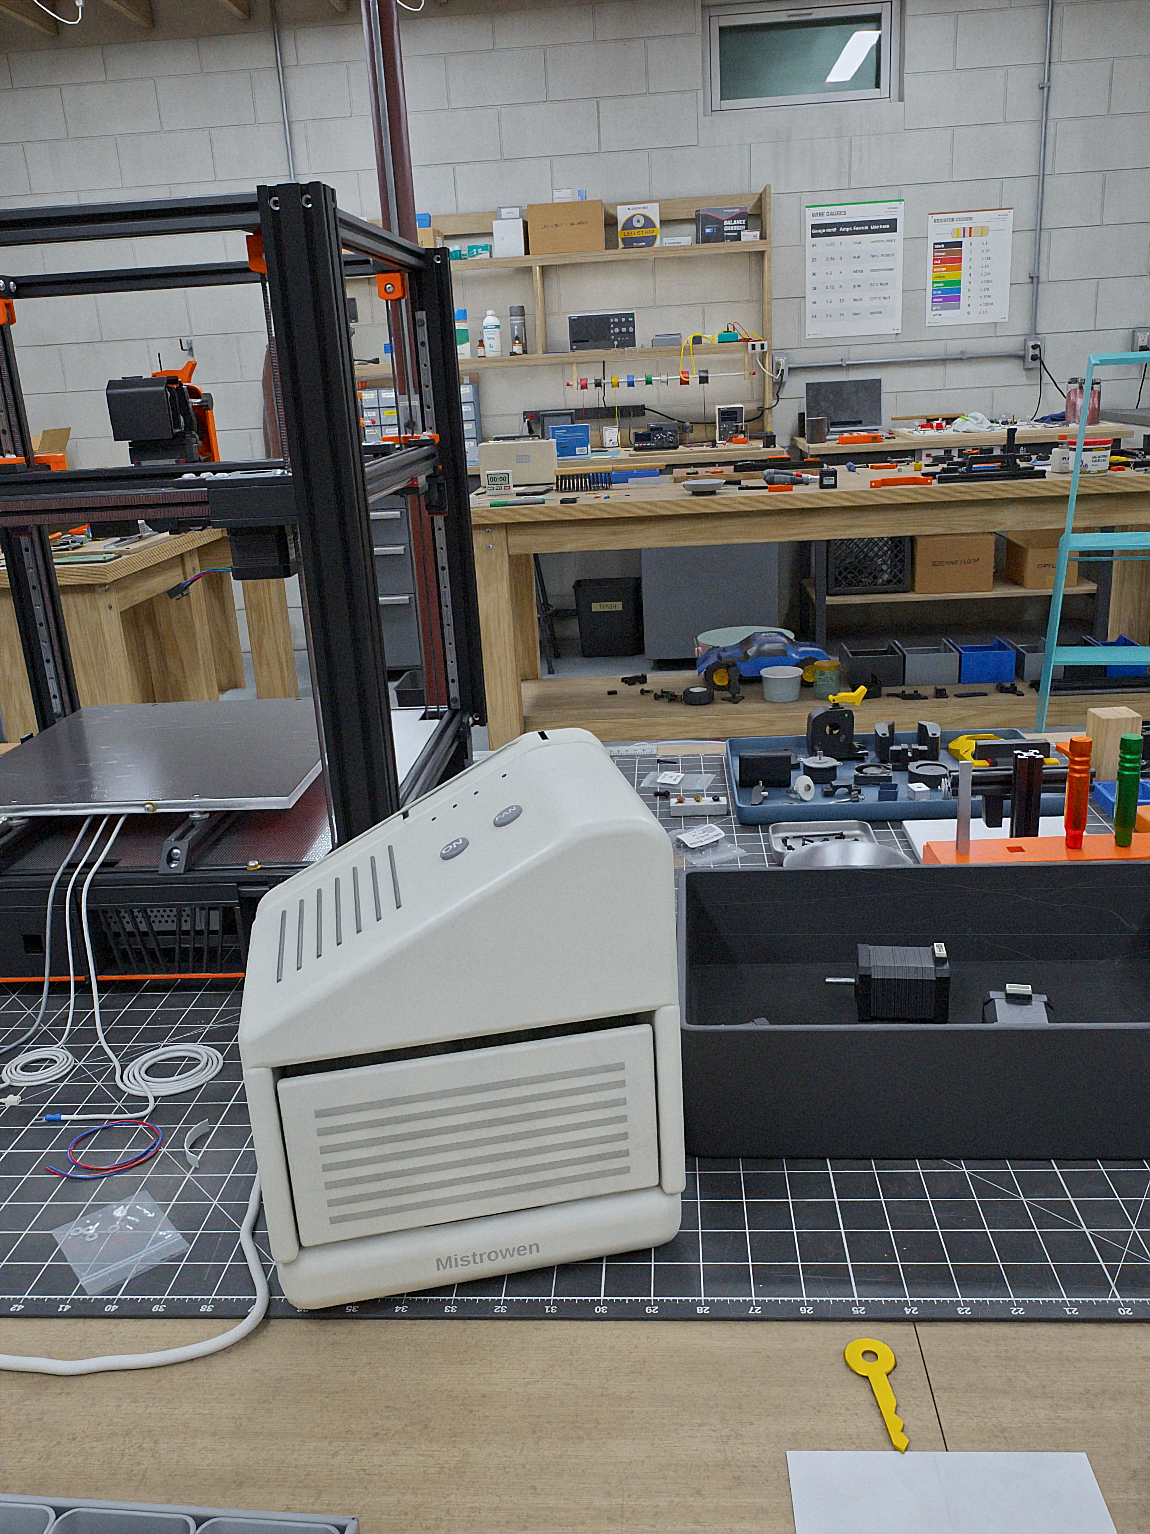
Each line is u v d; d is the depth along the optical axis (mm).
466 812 653
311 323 774
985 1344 586
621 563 5604
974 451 3538
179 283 1211
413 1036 578
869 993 845
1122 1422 540
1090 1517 496
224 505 838
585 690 3622
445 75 5039
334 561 820
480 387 5407
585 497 3217
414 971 569
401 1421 562
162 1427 567
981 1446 532
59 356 5490
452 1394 576
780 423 5369
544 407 5415
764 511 3101
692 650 4988
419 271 1198
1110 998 866
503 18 4961
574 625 5707
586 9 4931
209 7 5023
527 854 569
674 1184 632
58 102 5168
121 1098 827
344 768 871
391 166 3113
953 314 5184
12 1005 963
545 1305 623
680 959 783
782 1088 706
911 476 3066
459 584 1285
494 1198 614
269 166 5189
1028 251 5092
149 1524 493
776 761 1315
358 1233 605
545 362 5094
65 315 5433
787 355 5237
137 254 5334
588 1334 606
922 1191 690
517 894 568
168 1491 534
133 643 3113
